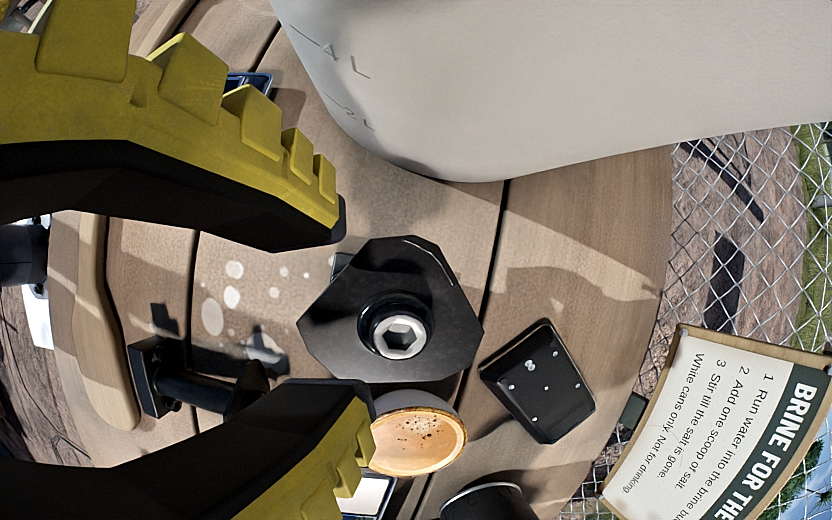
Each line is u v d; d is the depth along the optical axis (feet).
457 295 0.309
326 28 0.177
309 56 0.268
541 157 0.325
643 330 0.710
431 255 0.305
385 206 0.590
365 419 0.174
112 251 0.485
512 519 0.424
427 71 0.187
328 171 0.193
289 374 0.560
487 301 0.634
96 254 0.440
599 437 0.700
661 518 0.310
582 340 0.669
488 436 0.633
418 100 0.245
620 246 0.686
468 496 0.545
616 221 0.683
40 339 0.725
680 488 0.332
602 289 0.676
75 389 0.432
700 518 0.204
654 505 0.365
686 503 0.279
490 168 0.427
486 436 0.632
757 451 0.196
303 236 0.183
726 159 4.016
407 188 0.597
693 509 0.245
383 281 0.297
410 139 0.375
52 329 0.424
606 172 0.678
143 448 0.474
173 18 0.434
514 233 0.633
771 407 0.226
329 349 0.289
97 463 0.413
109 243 0.483
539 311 0.646
